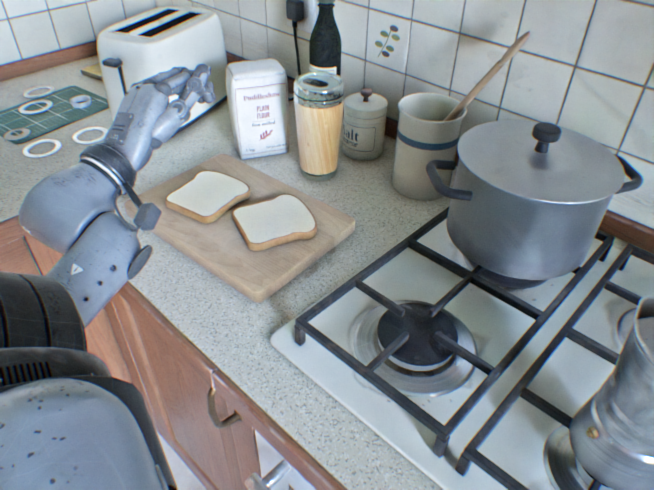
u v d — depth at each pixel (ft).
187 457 4.130
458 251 2.552
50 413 0.497
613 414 1.416
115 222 1.765
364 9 3.178
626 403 1.361
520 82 2.692
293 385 1.970
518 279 2.388
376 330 2.155
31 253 3.113
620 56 2.301
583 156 2.110
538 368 1.841
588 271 2.285
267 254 2.441
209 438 3.243
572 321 2.013
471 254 2.247
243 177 2.952
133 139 1.893
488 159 2.097
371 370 1.827
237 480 3.299
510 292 2.337
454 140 2.717
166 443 4.843
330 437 1.806
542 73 2.589
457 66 2.909
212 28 3.482
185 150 3.322
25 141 3.379
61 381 0.549
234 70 2.948
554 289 2.355
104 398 0.551
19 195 2.915
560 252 2.080
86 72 4.219
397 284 2.368
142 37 3.128
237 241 2.512
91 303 1.665
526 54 2.601
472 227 2.180
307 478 1.779
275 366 2.036
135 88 1.958
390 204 2.891
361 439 1.802
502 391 1.932
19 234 2.793
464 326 2.167
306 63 3.762
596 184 1.975
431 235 2.646
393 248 2.340
